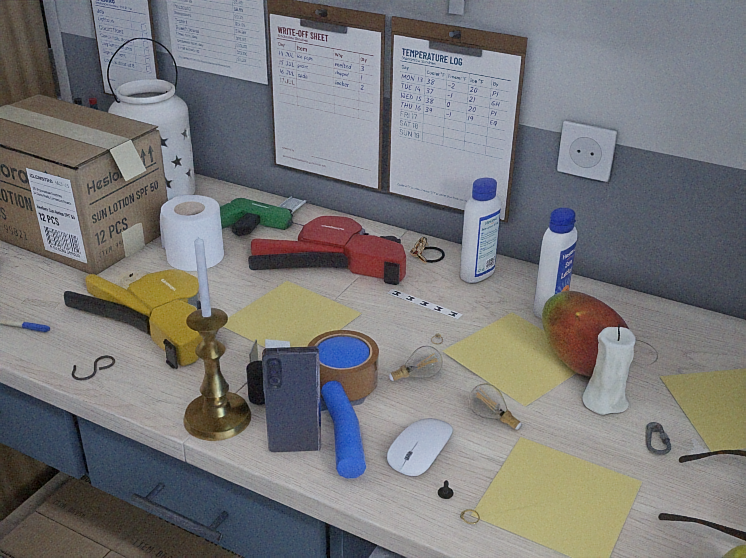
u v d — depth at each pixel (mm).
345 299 1419
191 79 1704
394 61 1455
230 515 1214
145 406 1194
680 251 1386
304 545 1163
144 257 1524
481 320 1373
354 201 1651
